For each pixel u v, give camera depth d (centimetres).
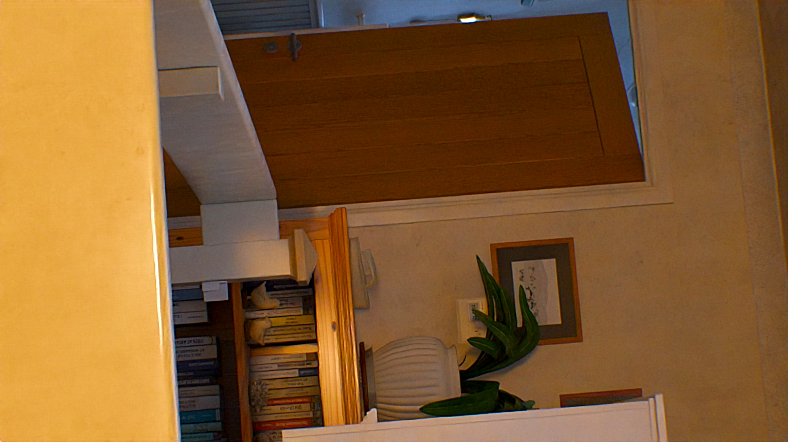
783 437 504.1
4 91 162.4
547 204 512.5
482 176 522.3
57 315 159.8
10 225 160.8
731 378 508.8
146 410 158.9
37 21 163.3
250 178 389.3
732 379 508.8
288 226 480.0
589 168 523.1
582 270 512.0
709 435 506.6
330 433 400.6
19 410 158.7
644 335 509.9
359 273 486.9
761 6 510.1
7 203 161.1
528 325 488.9
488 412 476.7
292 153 531.5
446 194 518.2
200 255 421.2
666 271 512.4
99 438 158.5
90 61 162.9
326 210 513.0
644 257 512.8
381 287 510.4
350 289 475.1
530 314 490.3
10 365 159.2
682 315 510.9
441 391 476.0
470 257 512.0
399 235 512.4
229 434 501.4
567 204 512.6
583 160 525.4
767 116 509.9
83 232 160.8
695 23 522.0
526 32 564.2
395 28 567.4
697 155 517.0
